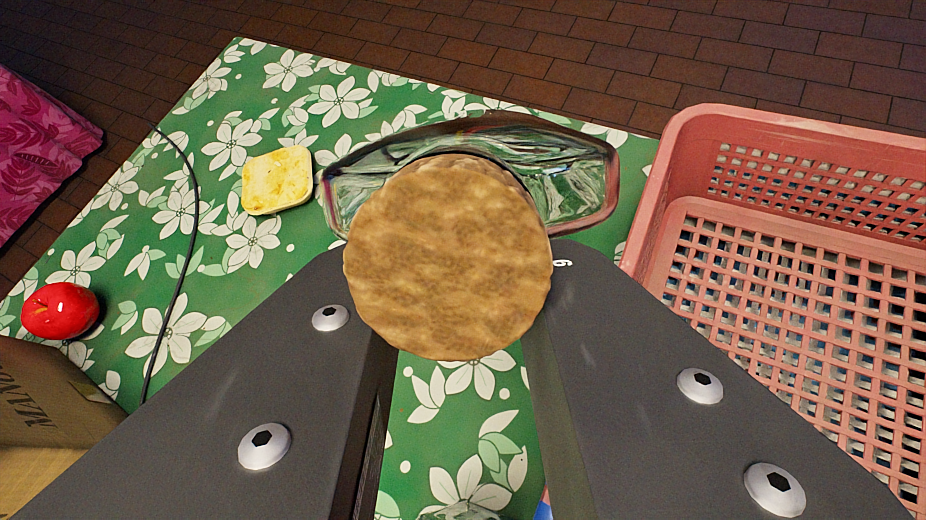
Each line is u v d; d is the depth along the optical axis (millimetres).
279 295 81
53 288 606
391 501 480
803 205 414
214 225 693
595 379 64
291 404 60
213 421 58
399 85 750
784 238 431
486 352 72
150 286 665
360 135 717
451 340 72
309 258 634
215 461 53
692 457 54
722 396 62
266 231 669
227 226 687
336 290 82
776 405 61
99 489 50
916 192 358
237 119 787
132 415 59
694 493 50
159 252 690
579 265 89
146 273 677
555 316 76
